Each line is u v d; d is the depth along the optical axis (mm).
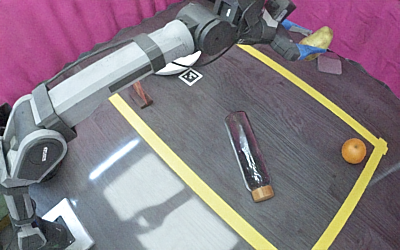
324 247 467
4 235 1202
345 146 562
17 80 671
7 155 259
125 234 499
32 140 218
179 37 294
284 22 443
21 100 248
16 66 651
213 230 505
